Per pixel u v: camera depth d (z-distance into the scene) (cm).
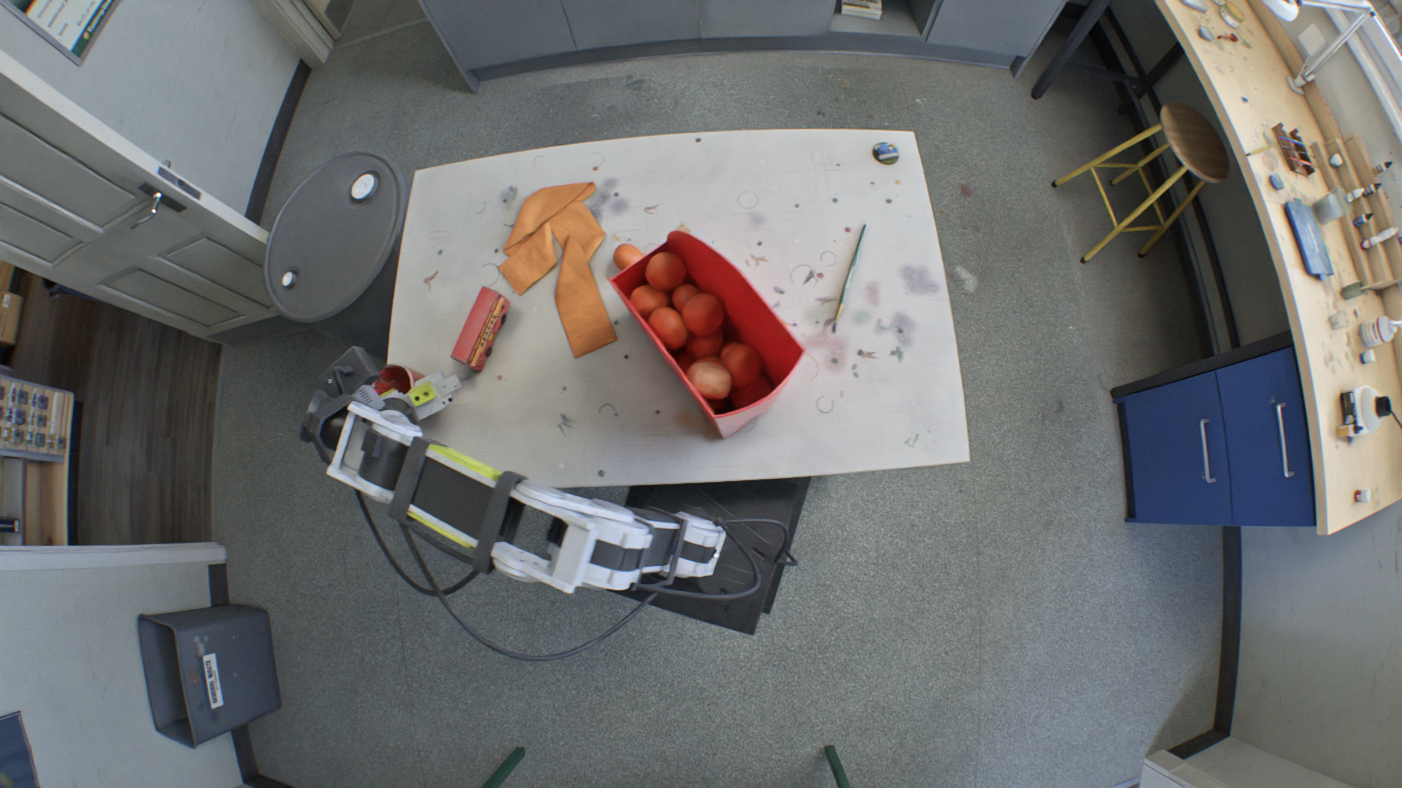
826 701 152.0
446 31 156.6
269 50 169.8
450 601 157.1
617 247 78.8
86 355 174.0
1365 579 88.1
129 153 61.7
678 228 84.3
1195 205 161.3
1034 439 167.8
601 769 146.8
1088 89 198.7
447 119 192.7
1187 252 176.8
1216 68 97.3
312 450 166.1
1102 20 194.7
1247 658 135.1
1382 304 84.6
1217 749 128.7
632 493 87.4
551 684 152.5
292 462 165.1
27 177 46.9
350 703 148.0
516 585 158.7
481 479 44.0
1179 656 150.7
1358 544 93.4
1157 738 144.1
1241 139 92.3
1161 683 148.9
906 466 77.3
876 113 191.8
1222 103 94.5
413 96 196.1
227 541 158.1
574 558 41.8
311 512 161.7
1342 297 84.4
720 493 87.5
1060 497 163.9
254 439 166.5
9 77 26.9
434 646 153.8
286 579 156.3
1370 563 87.2
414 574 158.5
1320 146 90.4
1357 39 70.4
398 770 143.5
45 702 56.2
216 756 120.1
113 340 175.5
